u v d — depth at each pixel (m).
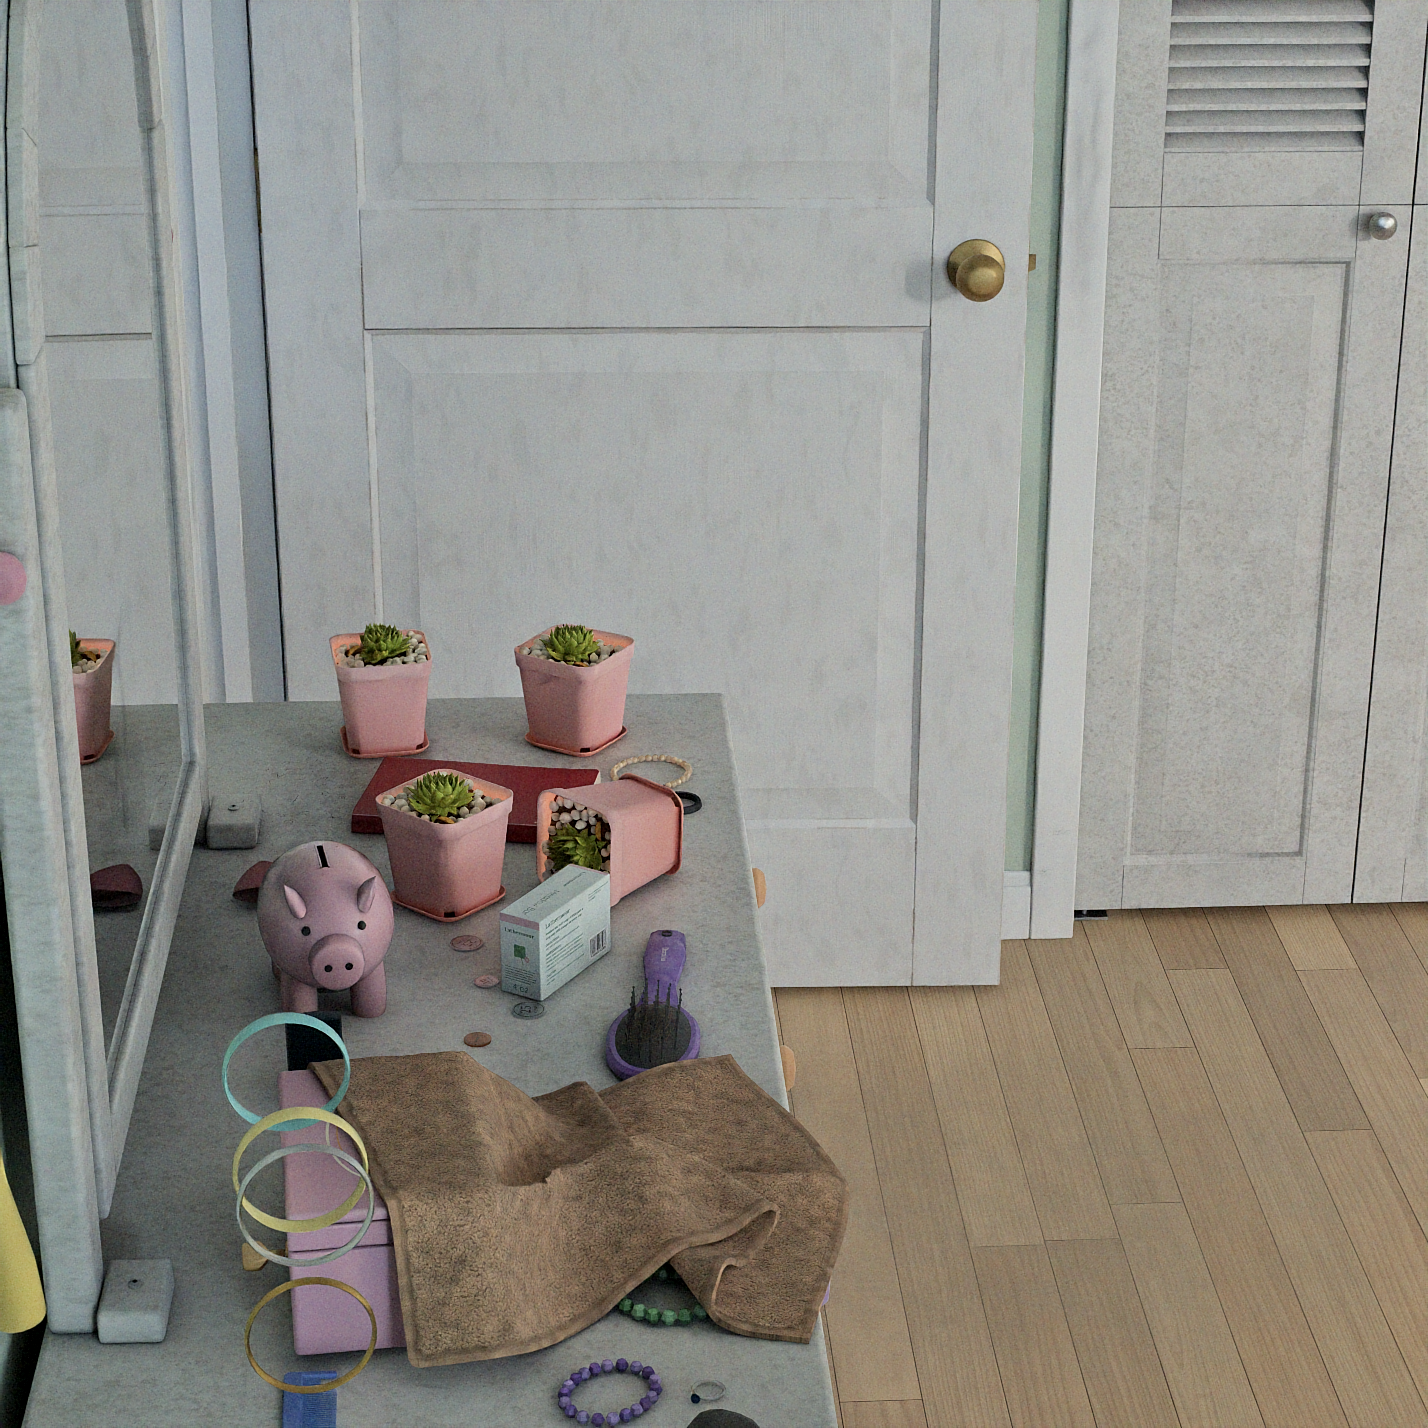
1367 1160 3.527
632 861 2.313
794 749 3.763
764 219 3.508
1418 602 3.936
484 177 3.487
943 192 3.501
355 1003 2.156
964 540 3.662
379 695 2.547
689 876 2.367
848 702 3.741
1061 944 4.023
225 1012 2.165
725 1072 2.076
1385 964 3.972
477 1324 1.745
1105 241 3.679
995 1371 3.147
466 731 2.625
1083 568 3.838
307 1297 1.757
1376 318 3.788
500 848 2.309
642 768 2.555
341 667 2.531
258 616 3.723
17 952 1.702
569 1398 1.746
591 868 2.305
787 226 3.512
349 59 3.428
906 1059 3.743
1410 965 3.969
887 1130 3.588
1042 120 3.634
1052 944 4.023
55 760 1.689
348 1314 1.766
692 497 3.636
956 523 3.654
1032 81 3.454
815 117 3.466
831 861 3.821
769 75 3.447
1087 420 3.764
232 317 3.579
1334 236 3.745
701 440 3.609
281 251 3.510
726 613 3.693
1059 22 3.590
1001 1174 3.499
